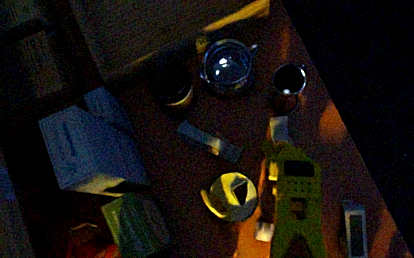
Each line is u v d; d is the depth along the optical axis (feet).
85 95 2.208
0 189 1.204
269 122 2.428
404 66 5.555
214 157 2.423
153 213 2.141
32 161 2.534
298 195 1.669
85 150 1.636
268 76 2.480
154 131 2.490
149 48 2.565
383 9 5.732
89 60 2.620
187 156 2.440
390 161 5.344
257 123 2.434
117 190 2.095
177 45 2.315
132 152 2.278
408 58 5.569
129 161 2.130
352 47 5.677
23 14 2.299
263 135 2.417
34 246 1.723
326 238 2.275
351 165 2.334
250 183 1.944
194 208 2.380
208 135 2.442
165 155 2.455
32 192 2.256
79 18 2.375
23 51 2.255
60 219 2.448
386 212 2.269
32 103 2.221
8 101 2.209
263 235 2.065
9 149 2.564
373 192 2.295
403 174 5.298
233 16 2.292
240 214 1.922
